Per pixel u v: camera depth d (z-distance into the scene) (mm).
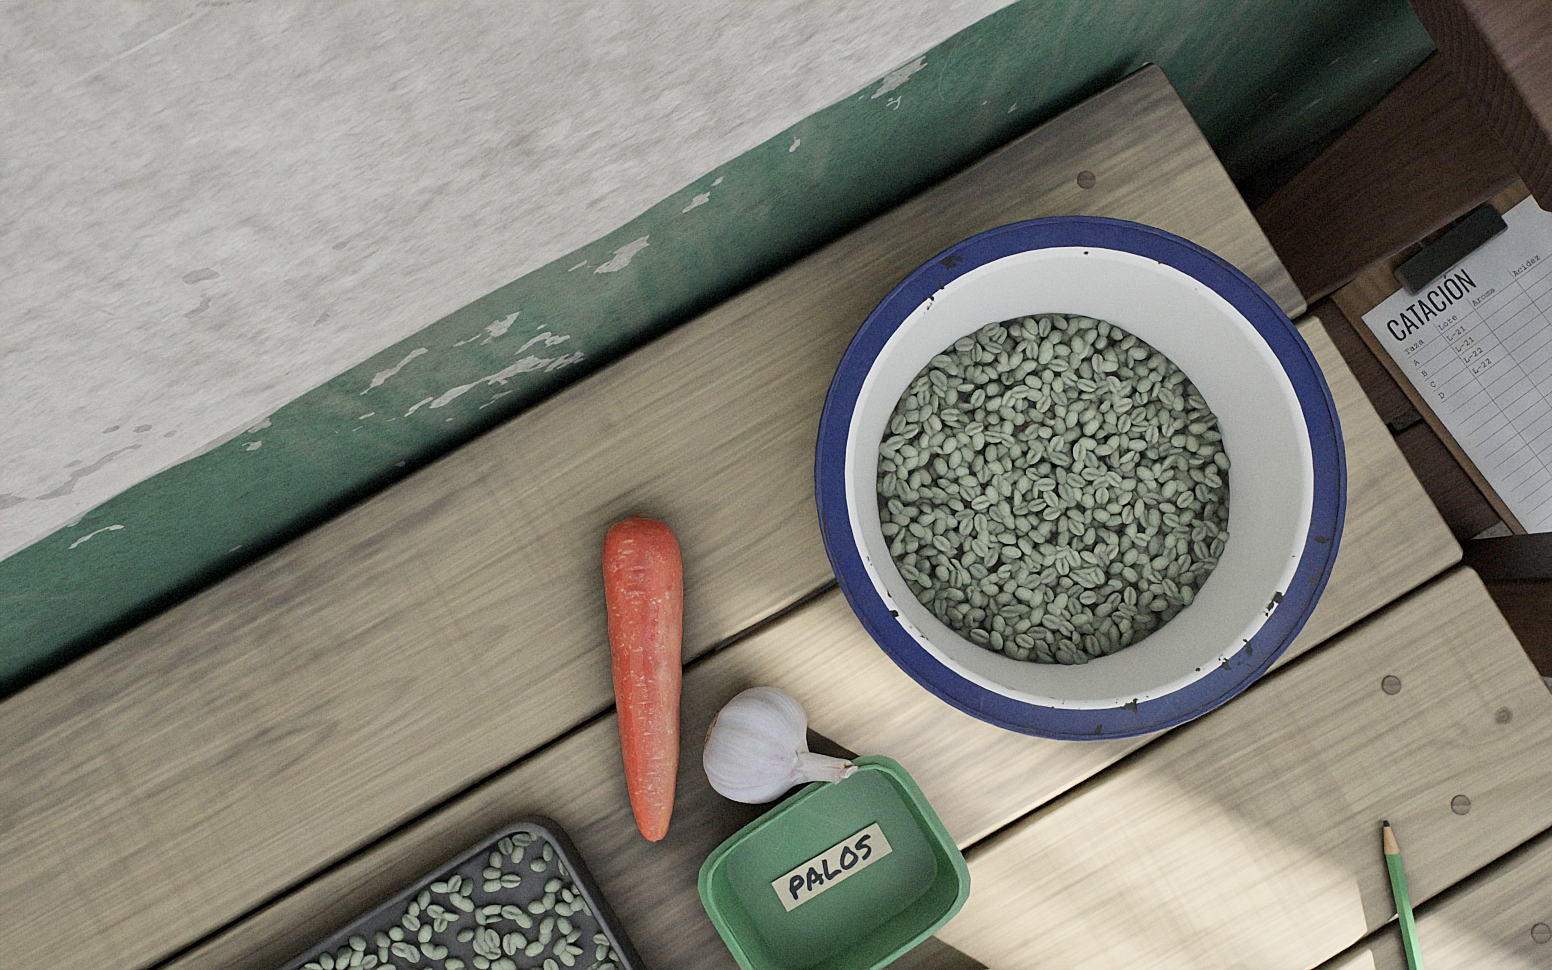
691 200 560
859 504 623
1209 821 674
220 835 673
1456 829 673
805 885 667
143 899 670
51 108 283
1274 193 1046
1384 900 670
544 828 644
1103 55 692
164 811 674
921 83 577
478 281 516
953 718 678
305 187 374
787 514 688
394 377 570
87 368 407
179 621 683
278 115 332
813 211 677
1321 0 847
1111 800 675
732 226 626
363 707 679
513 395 701
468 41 347
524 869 666
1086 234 621
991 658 651
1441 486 1212
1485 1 630
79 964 667
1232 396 655
